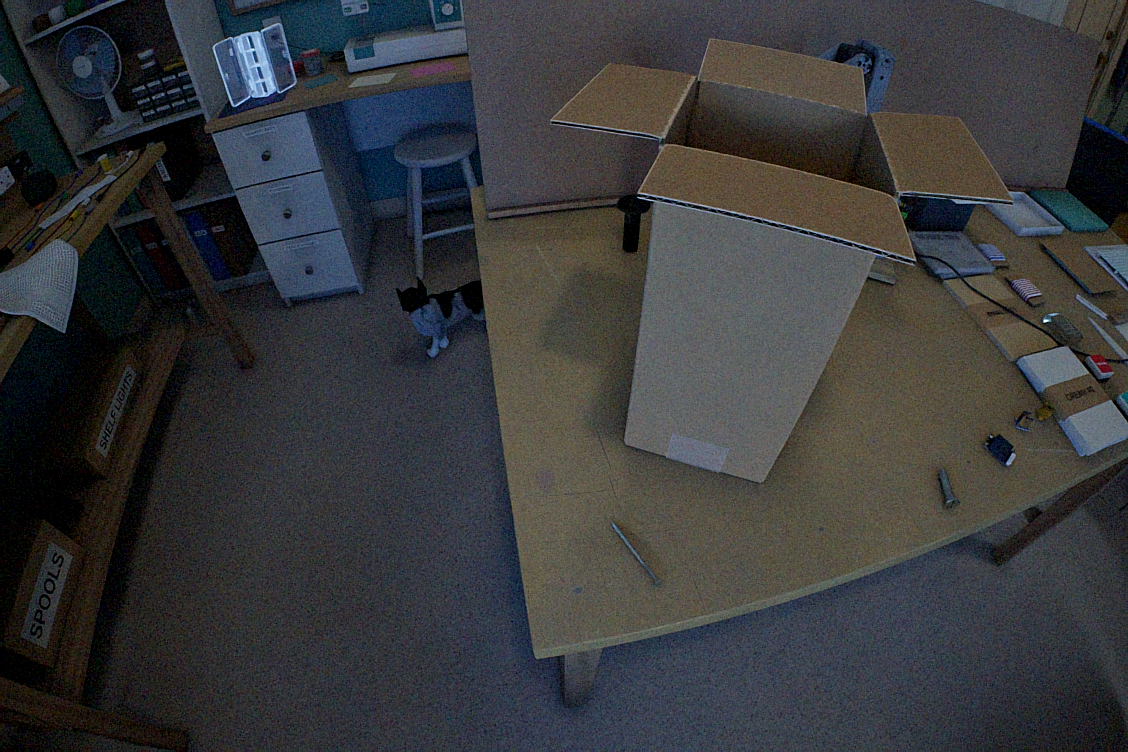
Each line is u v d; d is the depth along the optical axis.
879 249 0.185
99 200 0.916
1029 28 0.593
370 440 1.449
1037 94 0.667
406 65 1.450
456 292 1.571
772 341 0.314
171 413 1.543
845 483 0.416
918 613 1.012
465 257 1.998
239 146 1.369
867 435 0.447
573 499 0.426
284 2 1.499
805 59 0.328
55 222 0.890
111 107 1.409
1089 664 0.818
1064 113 0.690
